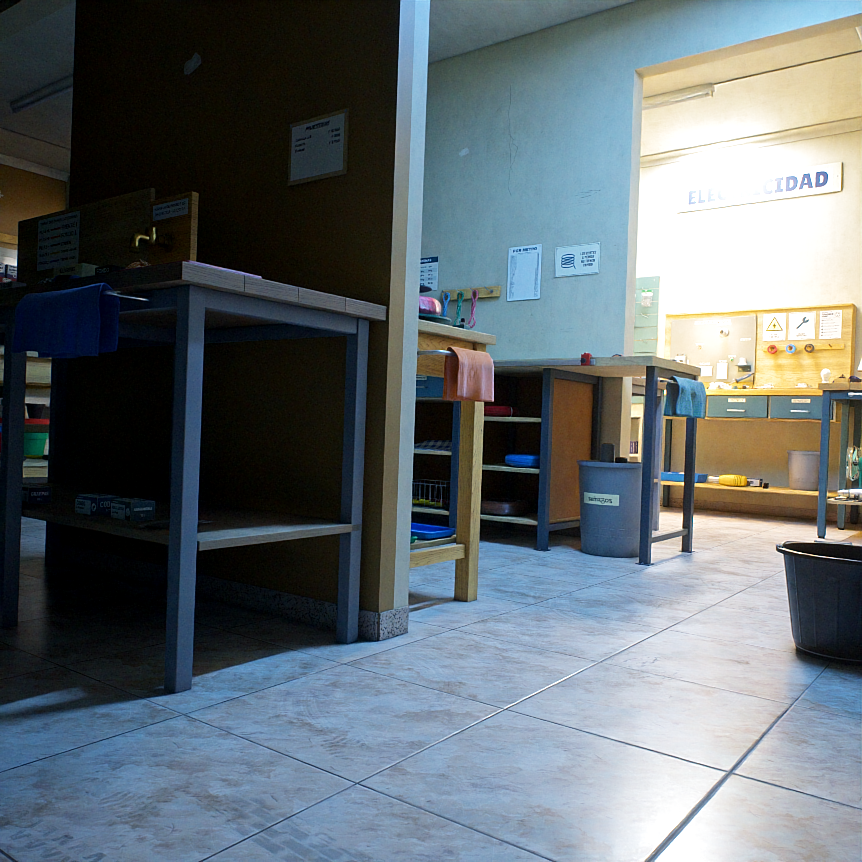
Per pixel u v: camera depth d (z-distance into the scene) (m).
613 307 4.090
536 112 4.381
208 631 2.061
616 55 4.105
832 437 5.506
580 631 2.200
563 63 4.287
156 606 2.313
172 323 2.251
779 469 5.707
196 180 2.503
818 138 5.593
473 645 2.019
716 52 3.834
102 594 2.442
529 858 1.023
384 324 2.031
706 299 6.040
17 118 5.975
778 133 5.692
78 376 2.895
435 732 1.434
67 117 5.919
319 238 2.175
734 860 1.036
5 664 1.732
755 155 5.845
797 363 5.509
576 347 4.211
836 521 5.477
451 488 3.966
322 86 2.179
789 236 5.695
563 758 1.340
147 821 1.081
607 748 1.389
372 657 1.883
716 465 5.973
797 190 5.658
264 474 2.290
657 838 1.085
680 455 6.137
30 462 3.988
